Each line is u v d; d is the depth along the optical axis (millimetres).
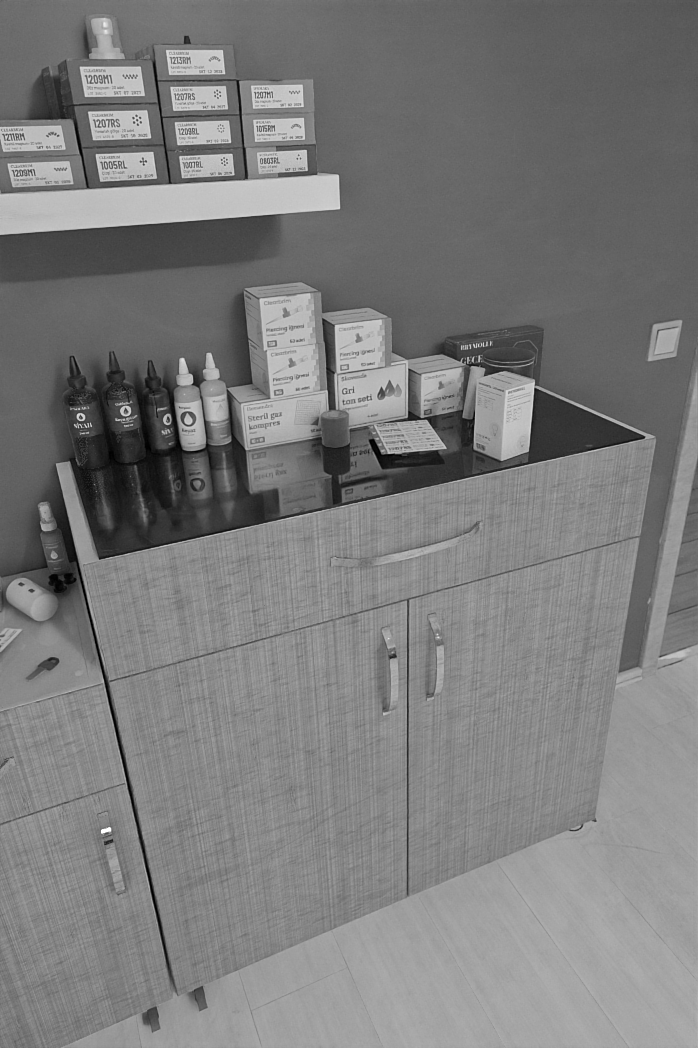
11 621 1187
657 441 1829
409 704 1298
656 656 2161
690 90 1470
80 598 1238
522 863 1659
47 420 1252
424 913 1563
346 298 1368
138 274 1214
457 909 1569
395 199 1329
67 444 1281
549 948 1491
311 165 1039
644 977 1438
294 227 1280
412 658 1255
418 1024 1377
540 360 1492
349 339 1256
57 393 1241
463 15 1248
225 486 1143
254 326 1234
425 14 1225
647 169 1505
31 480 1283
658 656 2165
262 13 1135
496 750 1443
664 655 2270
